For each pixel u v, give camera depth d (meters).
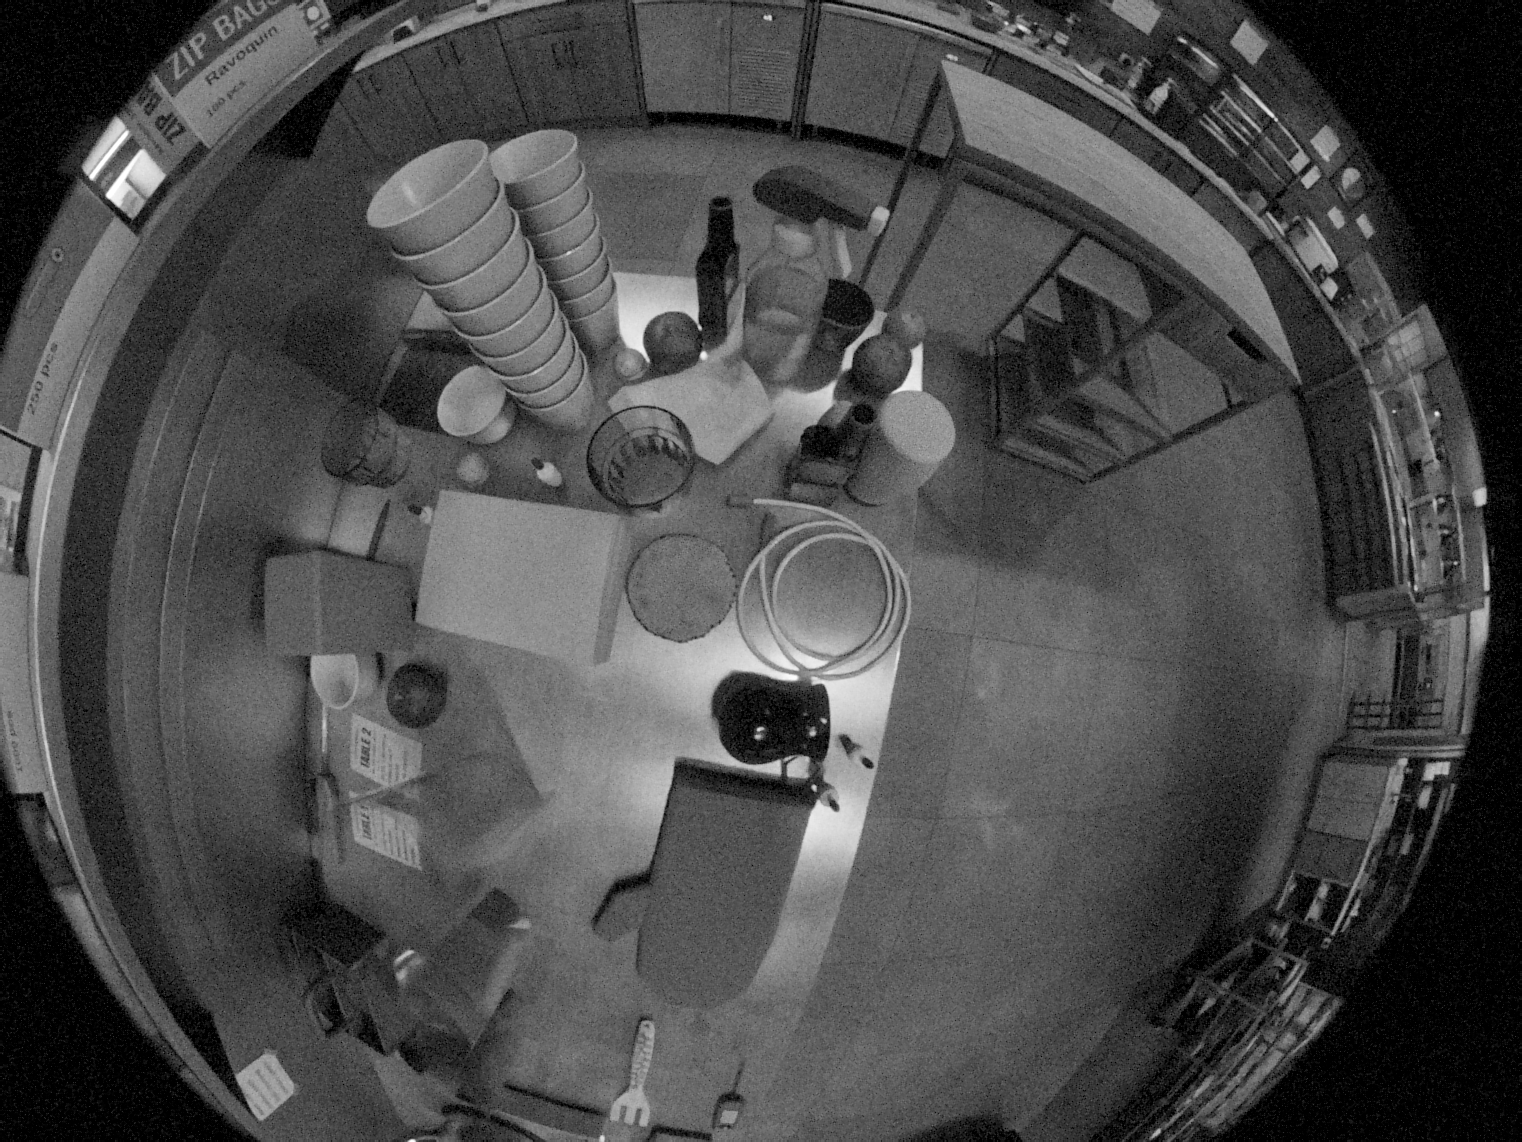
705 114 1.708
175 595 0.199
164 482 0.179
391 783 0.388
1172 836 1.184
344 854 0.367
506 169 0.246
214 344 0.199
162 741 0.167
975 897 1.178
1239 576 1.376
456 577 0.365
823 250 1.537
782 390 0.462
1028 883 1.181
